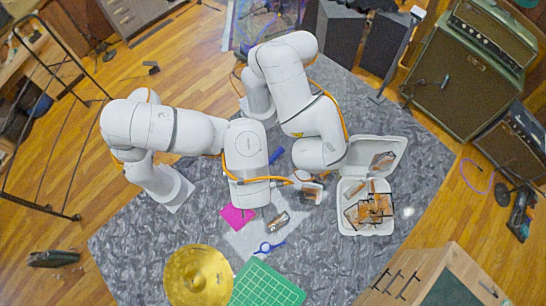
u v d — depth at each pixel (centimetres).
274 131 88.5
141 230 76.3
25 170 191.2
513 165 122.9
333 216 72.8
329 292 62.7
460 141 151.8
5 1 126.1
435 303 55.9
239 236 73.0
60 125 211.1
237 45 225.8
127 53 247.1
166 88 211.3
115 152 39.5
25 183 183.6
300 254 68.8
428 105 160.2
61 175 182.2
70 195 171.9
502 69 92.6
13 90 199.8
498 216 127.4
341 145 45.3
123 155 39.8
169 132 33.9
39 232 158.0
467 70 113.4
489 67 98.1
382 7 143.2
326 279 64.6
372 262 65.0
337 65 100.5
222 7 265.0
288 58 39.0
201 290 64.8
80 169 182.5
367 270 64.1
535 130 98.5
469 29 99.2
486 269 113.0
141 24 249.5
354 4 145.0
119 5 211.3
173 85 211.9
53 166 188.1
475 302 52.1
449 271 59.6
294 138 86.4
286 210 75.3
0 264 142.3
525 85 104.2
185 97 203.3
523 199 120.6
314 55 50.4
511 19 77.9
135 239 75.0
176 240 74.0
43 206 158.4
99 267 70.8
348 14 145.2
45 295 131.3
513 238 116.6
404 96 174.0
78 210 165.0
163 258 71.5
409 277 78.3
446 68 126.4
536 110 104.1
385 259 64.8
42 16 180.0
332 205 74.4
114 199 166.7
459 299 54.3
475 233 126.5
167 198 73.0
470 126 136.7
